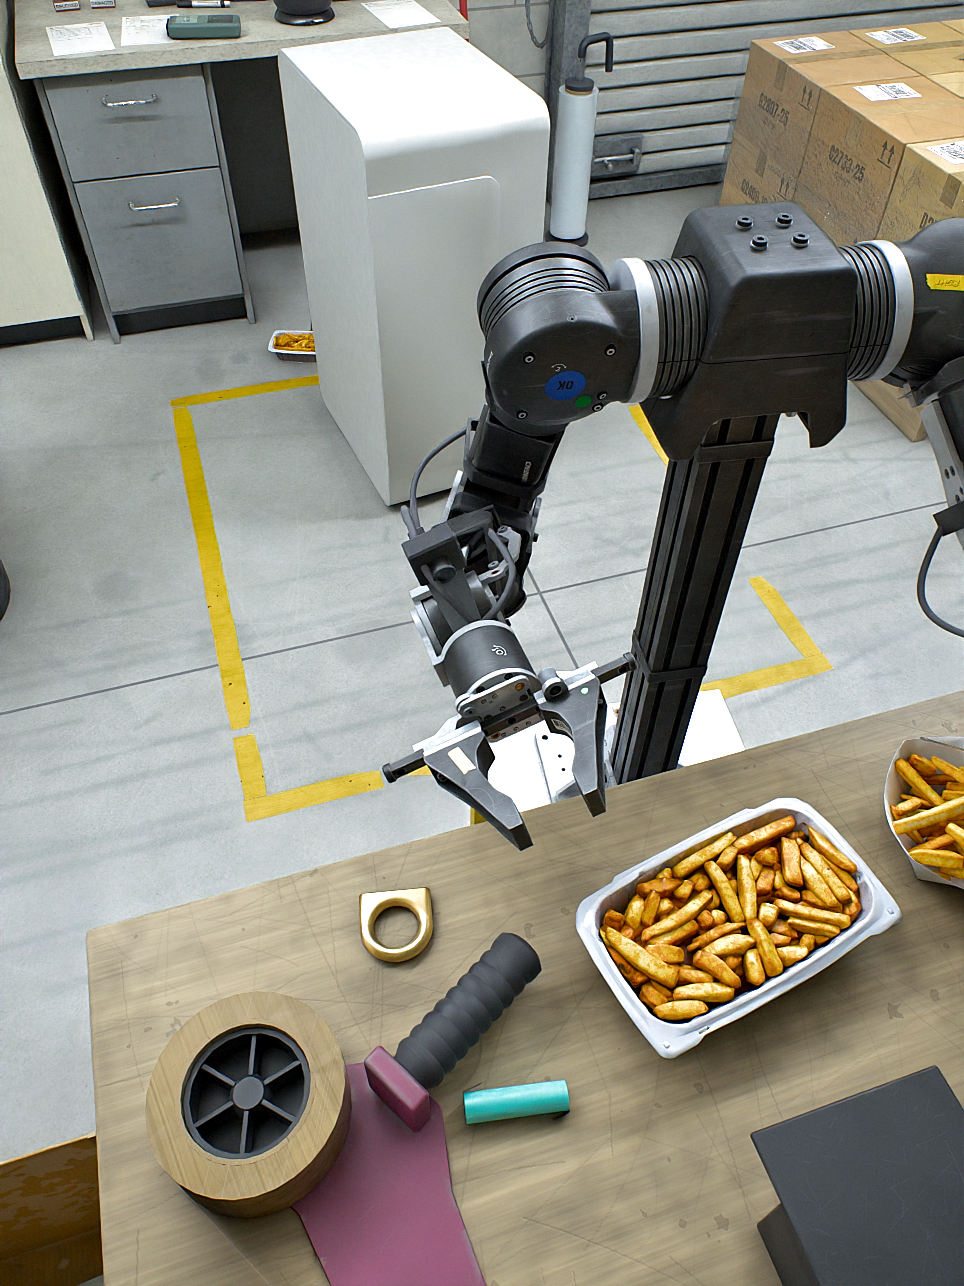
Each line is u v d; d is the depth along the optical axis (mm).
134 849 1730
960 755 759
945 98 2571
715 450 777
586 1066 628
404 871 719
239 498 2372
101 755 1863
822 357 698
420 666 2023
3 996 1552
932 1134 542
